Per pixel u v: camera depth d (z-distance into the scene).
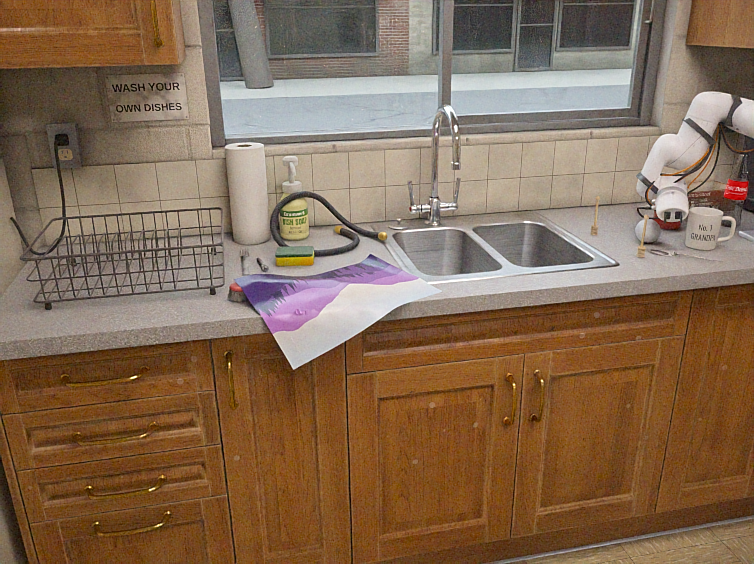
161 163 1.850
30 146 1.776
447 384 1.623
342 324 1.440
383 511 1.732
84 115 1.774
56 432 1.459
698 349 1.748
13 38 1.397
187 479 1.574
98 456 1.496
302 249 1.717
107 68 1.745
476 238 1.877
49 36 1.409
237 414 1.531
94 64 1.446
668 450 1.855
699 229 1.751
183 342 1.441
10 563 1.540
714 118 1.673
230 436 1.548
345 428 1.607
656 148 1.736
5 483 1.554
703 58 2.087
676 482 1.907
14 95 1.723
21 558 1.611
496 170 2.066
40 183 1.803
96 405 1.451
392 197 2.026
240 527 1.646
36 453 1.463
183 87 1.795
